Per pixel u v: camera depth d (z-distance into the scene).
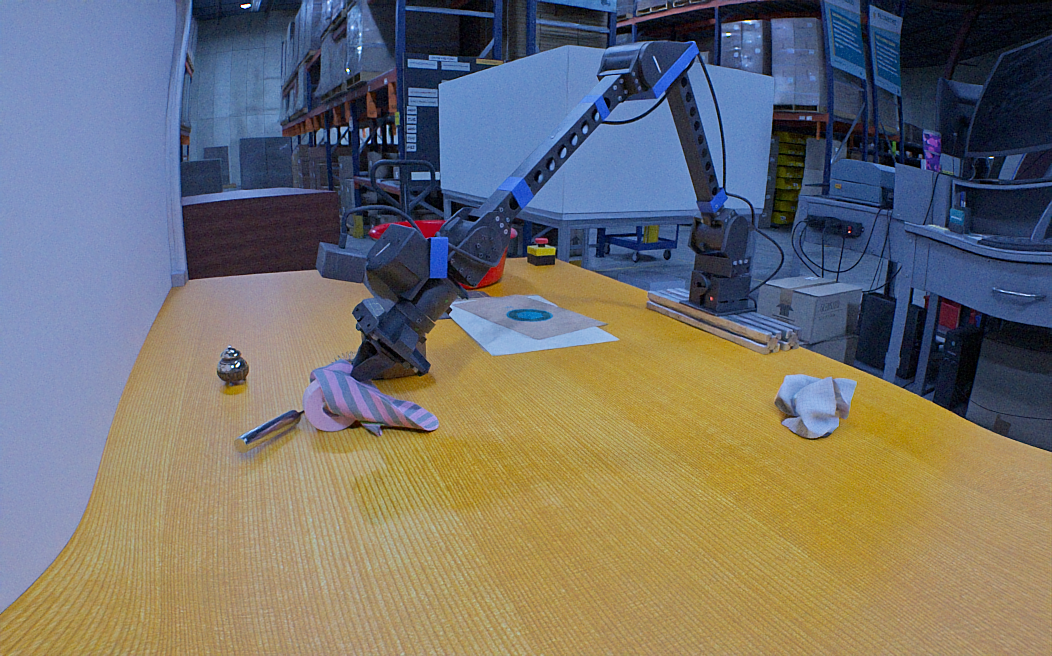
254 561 0.482
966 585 0.422
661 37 12.903
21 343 0.419
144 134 1.042
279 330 1.117
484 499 0.588
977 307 1.393
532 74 2.792
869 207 2.150
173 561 0.461
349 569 0.483
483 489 0.605
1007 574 0.439
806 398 0.731
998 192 1.805
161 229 1.336
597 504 0.583
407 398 0.823
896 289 5.638
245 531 0.522
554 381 0.894
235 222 2.259
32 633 0.372
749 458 0.676
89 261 0.646
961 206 1.714
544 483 0.618
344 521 0.547
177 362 0.936
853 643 0.376
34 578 0.412
